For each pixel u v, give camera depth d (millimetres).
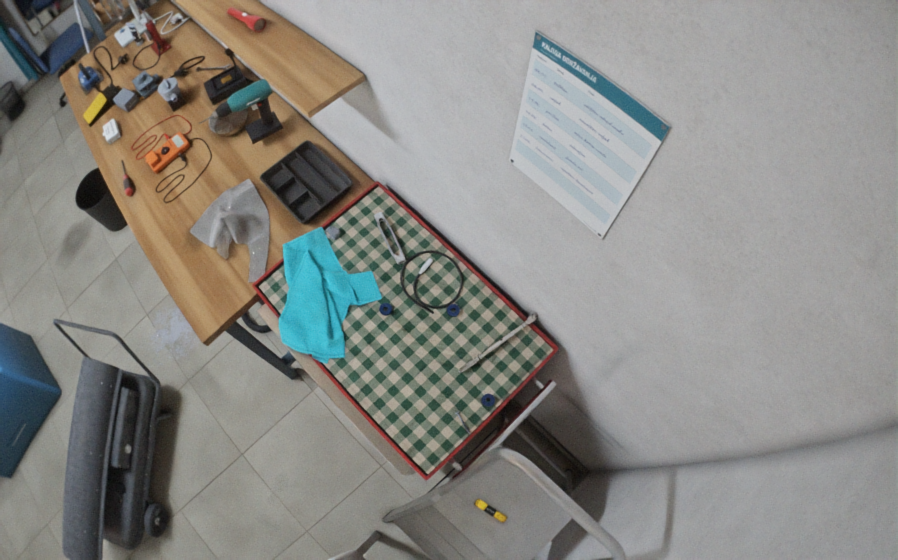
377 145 1266
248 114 1584
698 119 476
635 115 546
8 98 2797
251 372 2145
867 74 264
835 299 450
